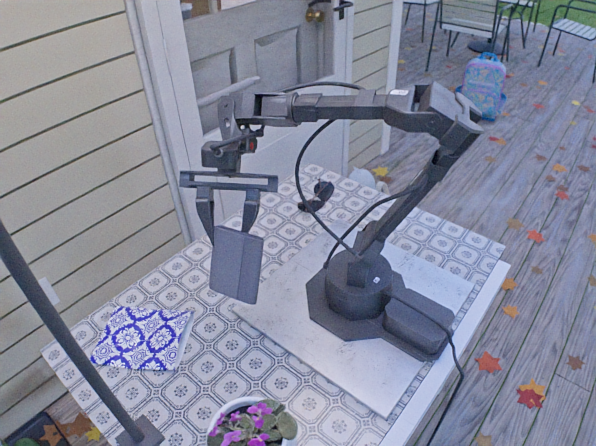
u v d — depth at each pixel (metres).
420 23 5.094
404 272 0.889
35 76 0.943
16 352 1.185
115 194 1.268
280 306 0.827
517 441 1.243
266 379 0.715
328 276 0.781
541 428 1.269
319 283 0.860
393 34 2.144
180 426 0.648
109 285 1.387
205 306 0.843
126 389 0.699
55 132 1.042
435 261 0.926
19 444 1.193
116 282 1.407
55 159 1.071
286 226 1.031
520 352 1.502
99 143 1.157
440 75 3.671
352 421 0.652
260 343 0.773
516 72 3.759
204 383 0.710
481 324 1.613
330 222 1.039
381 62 2.187
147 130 1.267
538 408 1.322
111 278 1.383
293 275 0.891
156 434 0.625
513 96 3.319
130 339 0.775
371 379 0.699
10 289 1.101
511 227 2.052
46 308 0.400
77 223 1.201
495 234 2.020
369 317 0.783
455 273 0.896
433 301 0.758
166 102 1.223
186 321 0.785
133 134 1.234
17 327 1.160
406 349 0.732
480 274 0.891
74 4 0.942
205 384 0.708
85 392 0.691
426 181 0.575
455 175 2.426
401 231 1.006
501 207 2.184
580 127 2.901
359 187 1.150
